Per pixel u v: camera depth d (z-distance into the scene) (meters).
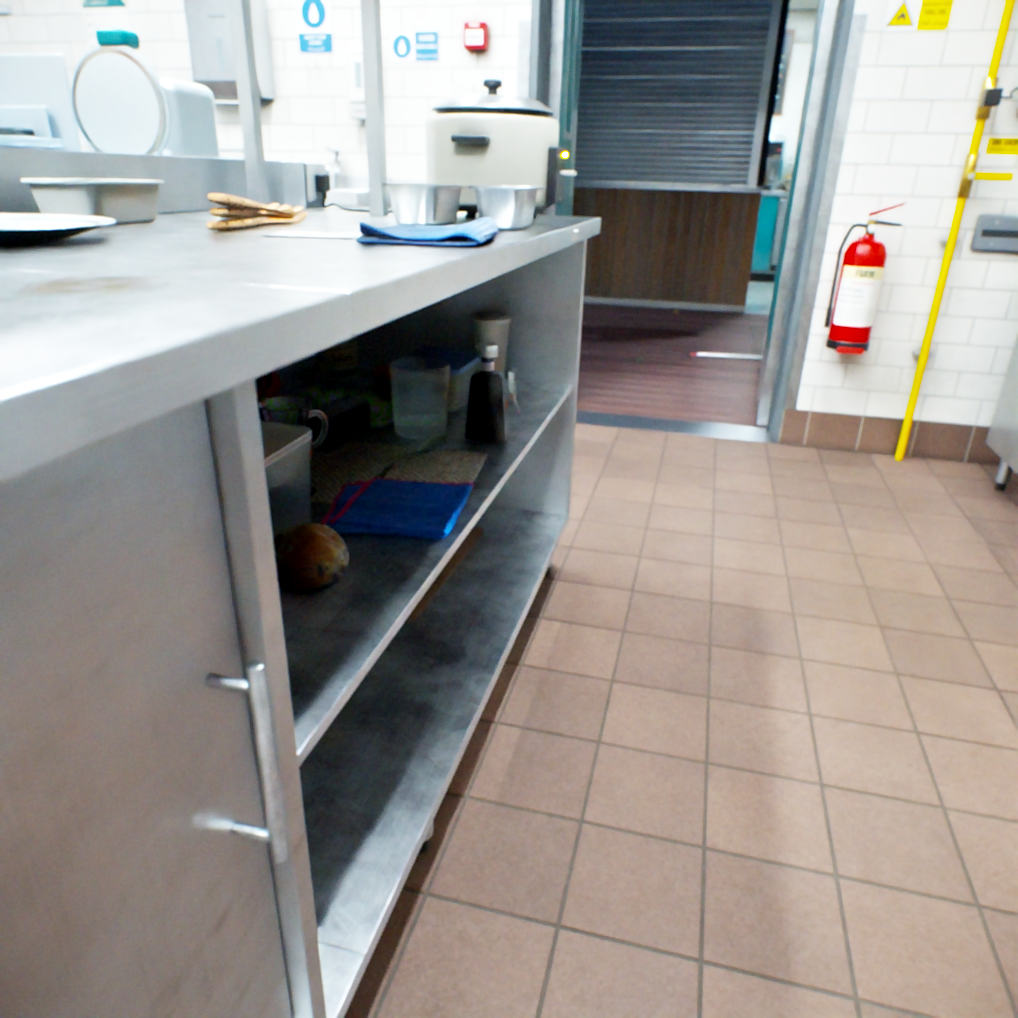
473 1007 0.977
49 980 0.422
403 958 1.035
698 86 5.688
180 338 0.393
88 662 0.421
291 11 2.944
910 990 1.012
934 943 1.076
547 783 1.340
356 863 0.977
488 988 1.000
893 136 2.621
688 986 1.009
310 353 0.517
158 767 0.493
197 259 0.729
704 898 1.136
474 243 0.925
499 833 1.235
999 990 1.015
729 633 1.800
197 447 0.491
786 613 1.894
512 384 1.713
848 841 1.239
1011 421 2.504
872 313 2.715
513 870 1.170
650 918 1.100
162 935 0.519
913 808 1.308
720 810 1.293
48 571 0.387
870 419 2.995
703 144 5.842
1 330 0.400
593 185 6.102
